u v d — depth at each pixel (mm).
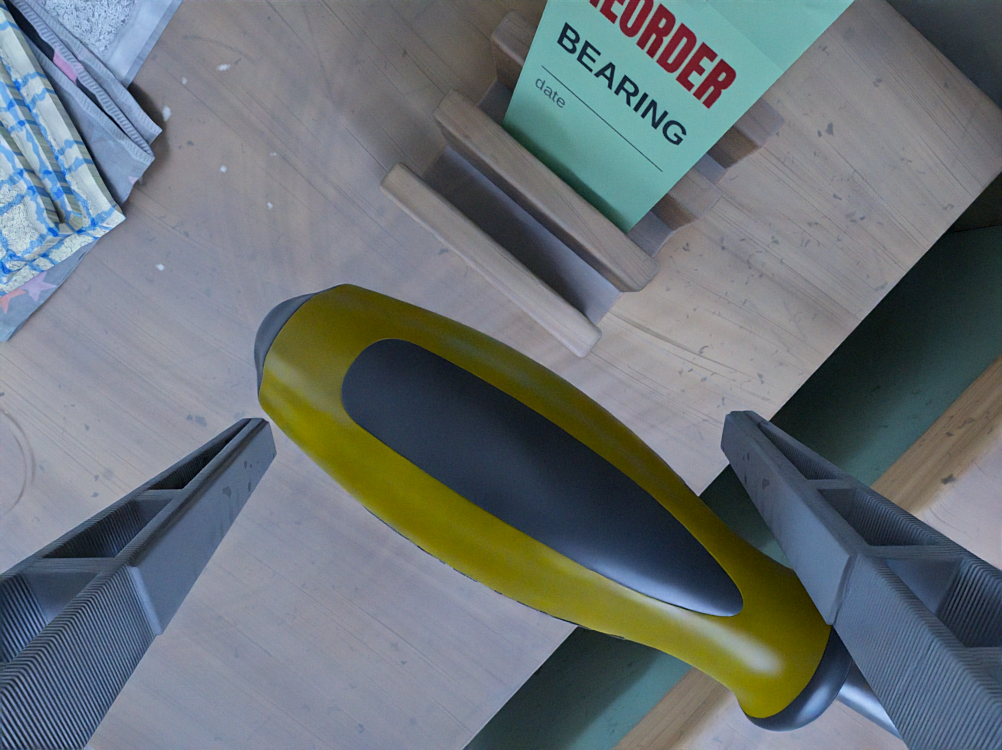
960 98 212
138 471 245
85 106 214
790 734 188
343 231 227
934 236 220
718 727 189
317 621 253
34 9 213
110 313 235
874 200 218
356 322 84
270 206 227
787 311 226
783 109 215
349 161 223
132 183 218
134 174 217
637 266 181
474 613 250
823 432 268
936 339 246
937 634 51
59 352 239
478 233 182
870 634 60
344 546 247
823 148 216
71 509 249
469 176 211
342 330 83
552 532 74
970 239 276
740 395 232
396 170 179
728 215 221
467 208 212
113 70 217
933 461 185
